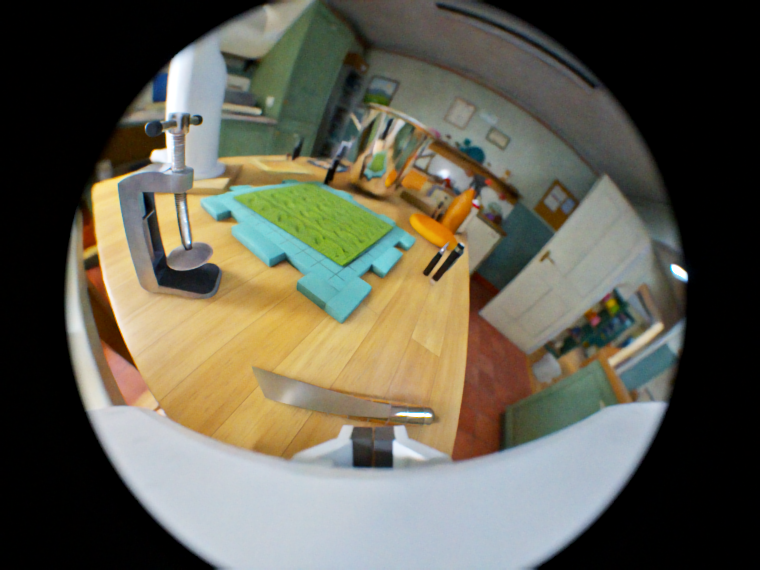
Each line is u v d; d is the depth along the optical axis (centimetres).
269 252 17.9
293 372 12.6
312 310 17.1
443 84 154.5
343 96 202.4
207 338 10.9
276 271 18.2
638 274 136.5
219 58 10.3
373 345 17.4
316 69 102.0
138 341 7.6
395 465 6.0
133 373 44.1
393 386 15.3
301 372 12.9
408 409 12.4
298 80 100.4
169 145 15.2
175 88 9.6
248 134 107.0
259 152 128.6
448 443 13.2
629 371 66.1
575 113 82.8
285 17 9.8
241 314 13.5
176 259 9.9
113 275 8.3
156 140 68.8
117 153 45.9
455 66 133.7
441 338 22.1
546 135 136.4
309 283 17.5
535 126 137.3
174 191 6.9
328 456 5.2
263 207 22.3
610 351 232.6
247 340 12.5
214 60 10.0
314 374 13.3
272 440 9.0
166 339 9.1
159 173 5.7
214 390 9.1
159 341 8.7
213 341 11.1
